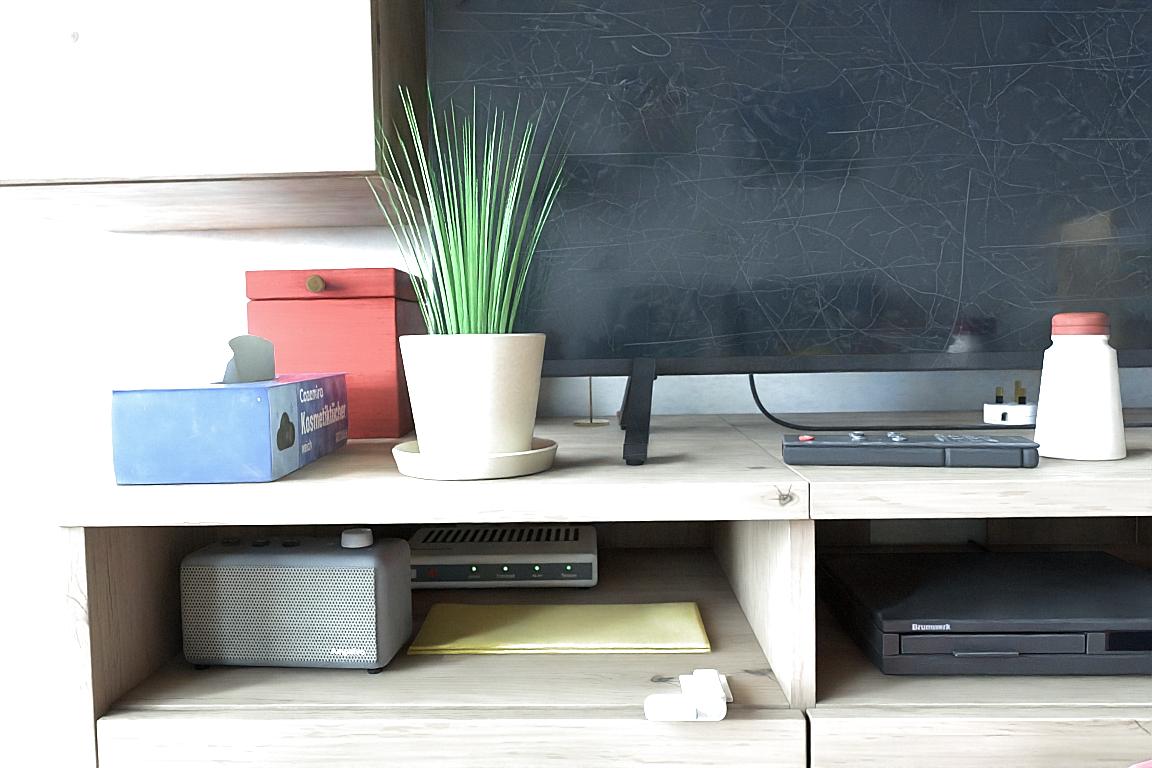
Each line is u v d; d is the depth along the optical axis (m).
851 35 0.754
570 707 0.617
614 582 0.917
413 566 0.888
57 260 1.112
